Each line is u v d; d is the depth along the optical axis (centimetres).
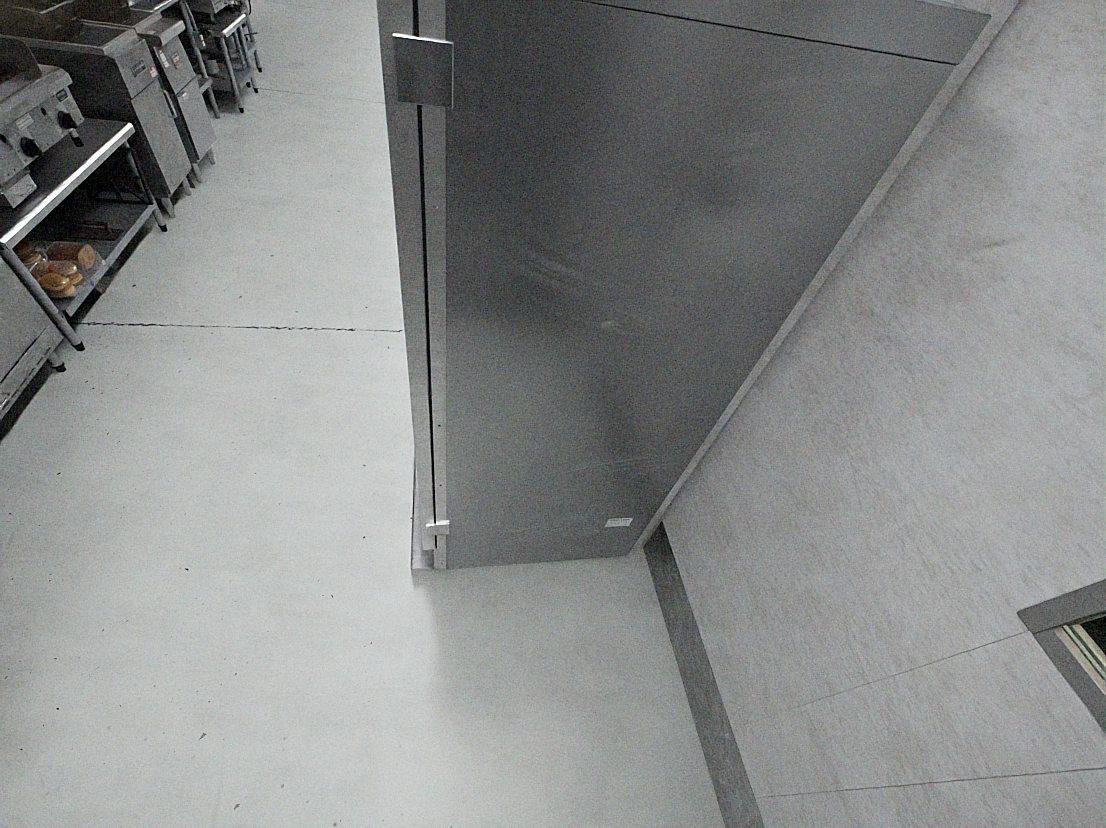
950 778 79.8
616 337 96.5
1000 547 72.3
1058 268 65.2
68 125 217.9
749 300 93.9
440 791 141.7
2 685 142.8
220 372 232.5
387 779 141.7
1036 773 68.3
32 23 252.0
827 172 75.5
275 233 315.4
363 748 145.6
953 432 78.8
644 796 148.2
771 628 123.2
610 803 145.8
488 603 179.5
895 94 67.9
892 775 90.2
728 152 70.9
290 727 146.4
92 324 240.4
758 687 128.5
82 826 126.2
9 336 185.7
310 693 152.8
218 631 160.3
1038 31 67.1
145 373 225.5
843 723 101.2
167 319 250.3
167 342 240.0
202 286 271.1
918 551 84.8
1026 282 68.8
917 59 64.8
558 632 176.3
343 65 555.1
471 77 59.3
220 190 339.9
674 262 84.6
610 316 92.1
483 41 56.7
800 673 113.3
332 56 570.5
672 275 86.7
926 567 83.4
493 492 136.2
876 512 93.0
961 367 77.5
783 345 117.8
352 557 183.2
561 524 157.9
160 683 148.7
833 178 76.5
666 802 148.0
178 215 312.5
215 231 307.1
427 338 90.7
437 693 158.0
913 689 86.0
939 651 81.4
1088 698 62.3
